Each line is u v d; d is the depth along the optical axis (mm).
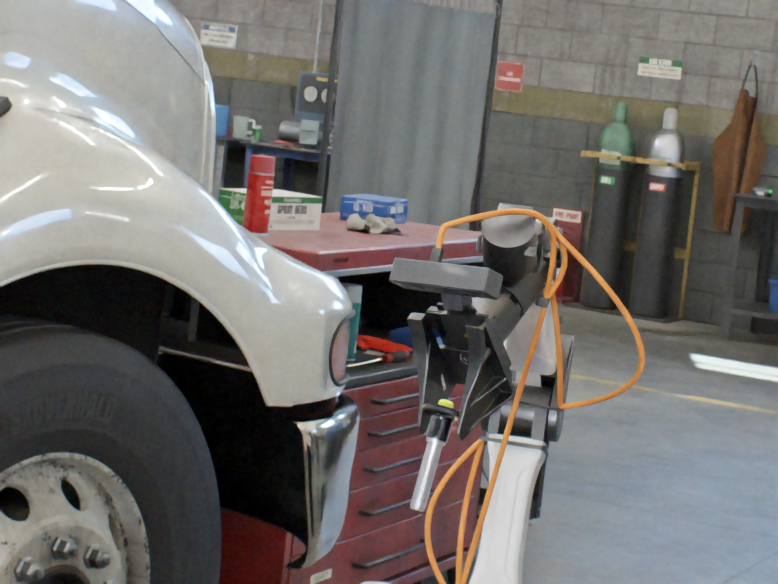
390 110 8958
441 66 9260
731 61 14359
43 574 3874
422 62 9166
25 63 4017
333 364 4681
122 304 5037
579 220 14796
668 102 14549
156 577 4246
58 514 3968
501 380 2307
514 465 2548
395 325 6552
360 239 5795
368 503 5784
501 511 2537
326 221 6226
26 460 3929
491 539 2531
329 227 6047
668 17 14539
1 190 3766
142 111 4528
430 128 9261
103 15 4293
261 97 15851
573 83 14828
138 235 4022
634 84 14644
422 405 2300
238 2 15924
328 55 15616
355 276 6607
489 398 2315
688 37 14482
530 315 2498
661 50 14563
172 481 4224
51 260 3847
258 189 5575
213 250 4212
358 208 6298
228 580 5470
